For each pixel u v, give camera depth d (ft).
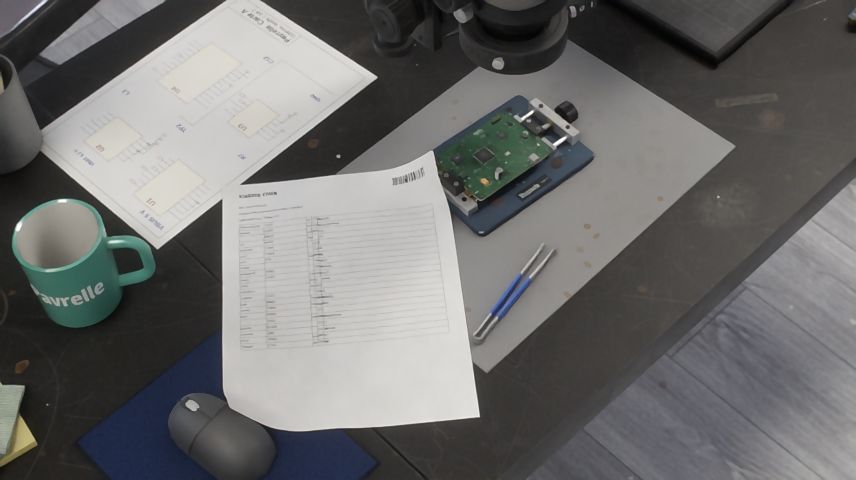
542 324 3.608
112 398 3.497
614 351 3.547
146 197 3.932
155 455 3.375
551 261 3.734
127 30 4.403
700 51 4.213
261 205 3.899
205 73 4.255
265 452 3.301
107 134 4.100
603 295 3.663
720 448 6.042
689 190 3.892
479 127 3.952
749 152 3.980
